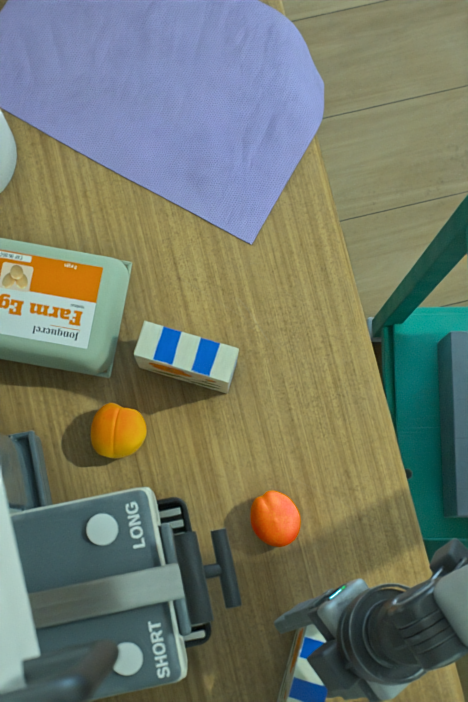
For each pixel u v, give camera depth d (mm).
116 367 1127
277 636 1094
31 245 1073
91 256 1072
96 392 1123
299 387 1127
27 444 1069
